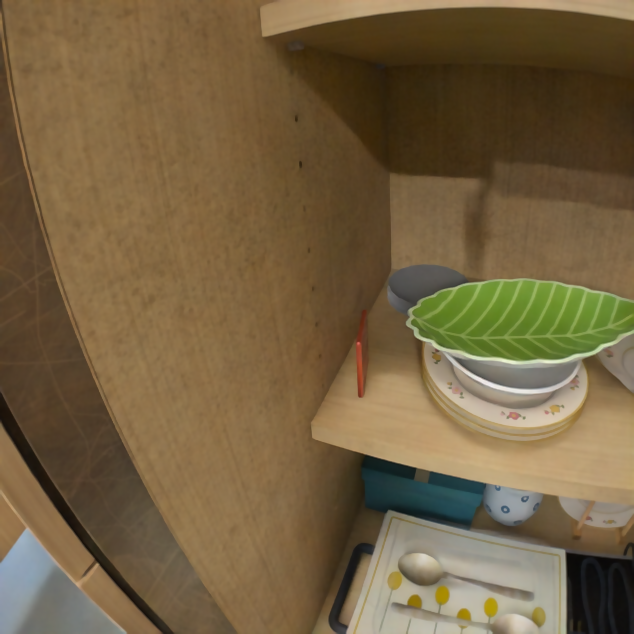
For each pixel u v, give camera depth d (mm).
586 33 163
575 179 418
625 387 275
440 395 310
